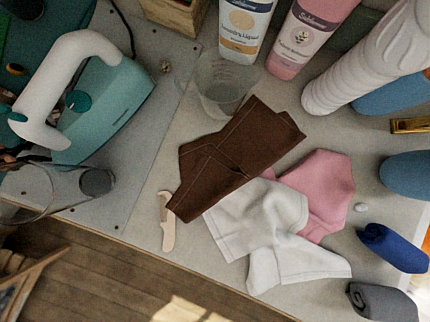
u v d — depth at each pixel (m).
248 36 0.301
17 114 0.227
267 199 0.320
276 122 0.373
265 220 0.309
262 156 0.356
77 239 1.262
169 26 0.383
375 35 0.207
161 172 0.373
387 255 0.324
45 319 1.236
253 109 0.377
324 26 0.241
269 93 0.383
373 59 0.213
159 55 0.381
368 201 0.372
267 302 0.360
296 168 0.353
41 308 1.239
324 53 0.388
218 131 0.378
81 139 0.317
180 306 1.241
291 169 0.365
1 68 0.375
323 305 0.361
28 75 0.374
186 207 0.362
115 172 0.368
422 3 0.167
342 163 0.363
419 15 0.170
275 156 0.356
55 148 0.294
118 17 0.385
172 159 0.375
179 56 0.381
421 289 0.606
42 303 1.241
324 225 0.335
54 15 0.381
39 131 0.255
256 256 0.351
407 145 0.378
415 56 0.188
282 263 0.359
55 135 0.279
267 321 1.238
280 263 0.359
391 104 0.306
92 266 1.253
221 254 0.365
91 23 0.384
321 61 0.387
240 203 0.360
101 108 0.305
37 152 0.369
